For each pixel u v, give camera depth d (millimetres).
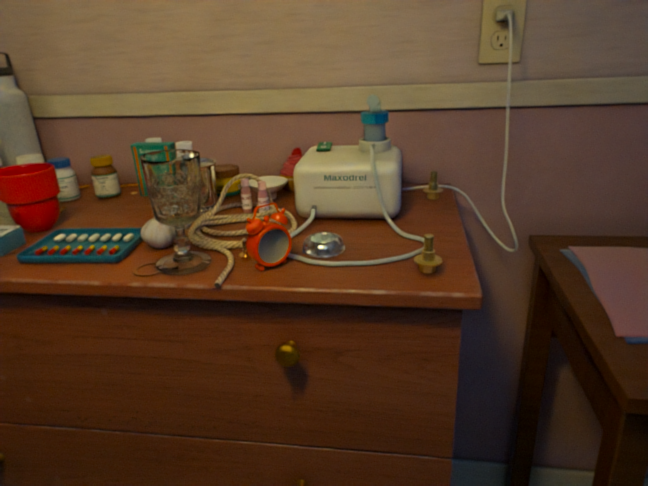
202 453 759
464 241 712
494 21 874
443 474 703
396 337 629
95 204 956
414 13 894
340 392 675
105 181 972
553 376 1135
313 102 972
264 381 688
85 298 679
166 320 673
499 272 1059
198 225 783
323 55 945
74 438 788
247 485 771
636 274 811
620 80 878
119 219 868
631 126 912
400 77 939
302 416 701
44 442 802
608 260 862
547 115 926
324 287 602
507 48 888
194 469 775
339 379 667
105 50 1004
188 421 738
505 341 1120
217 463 762
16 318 711
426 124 964
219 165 981
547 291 963
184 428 745
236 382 696
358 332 634
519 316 1091
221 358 684
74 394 751
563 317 872
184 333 677
